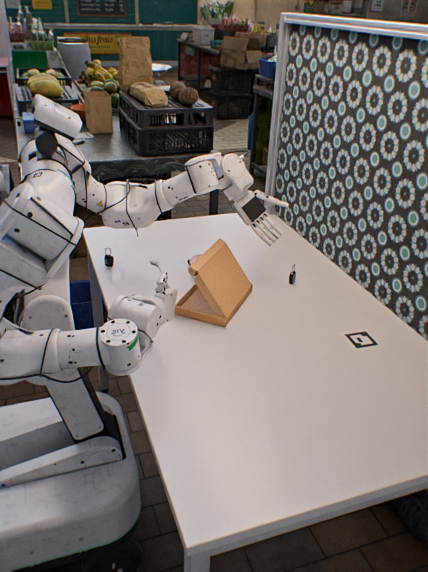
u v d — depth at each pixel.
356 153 1.592
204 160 1.480
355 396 1.202
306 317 1.491
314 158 1.828
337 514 0.988
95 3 11.931
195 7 12.674
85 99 2.987
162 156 2.599
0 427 1.646
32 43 6.887
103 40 12.339
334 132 1.688
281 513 0.923
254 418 1.128
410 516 1.839
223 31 8.349
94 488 1.457
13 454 1.606
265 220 1.594
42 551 1.394
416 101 1.322
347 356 1.335
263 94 4.773
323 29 1.667
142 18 12.401
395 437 1.093
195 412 1.138
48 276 0.985
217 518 0.910
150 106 2.570
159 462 1.013
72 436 1.510
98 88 3.599
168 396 1.180
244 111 7.635
